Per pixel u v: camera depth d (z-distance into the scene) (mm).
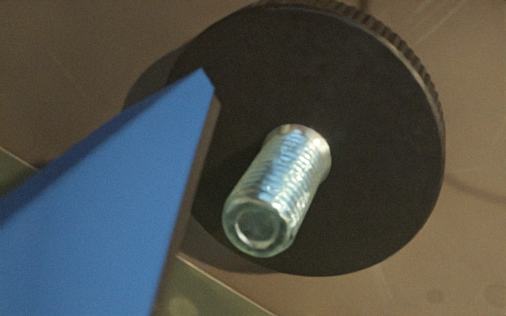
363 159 94
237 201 77
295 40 85
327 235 103
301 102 90
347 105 89
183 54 88
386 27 89
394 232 102
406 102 88
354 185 97
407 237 102
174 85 56
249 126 93
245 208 78
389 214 100
